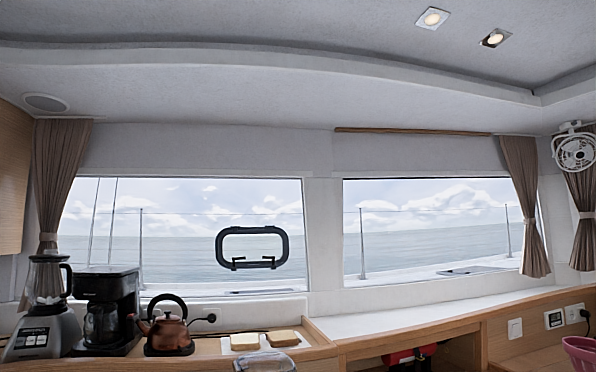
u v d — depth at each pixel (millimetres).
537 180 1383
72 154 1022
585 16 738
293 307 1186
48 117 1016
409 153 1411
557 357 965
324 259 1293
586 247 1245
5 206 881
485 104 1083
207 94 993
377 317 1169
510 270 1347
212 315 1075
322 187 1346
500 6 707
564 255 1339
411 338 892
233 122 1266
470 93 990
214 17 759
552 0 682
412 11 751
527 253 1311
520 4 696
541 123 1269
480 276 1331
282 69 852
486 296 1298
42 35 726
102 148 1136
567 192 1360
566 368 889
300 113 1198
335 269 1298
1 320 900
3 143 868
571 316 1113
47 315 737
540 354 999
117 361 662
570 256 1322
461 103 1085
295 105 1120
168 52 779
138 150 1174
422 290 1305
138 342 907
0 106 850
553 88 1076
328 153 1381
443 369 1058
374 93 1025
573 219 1329
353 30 842
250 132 1307
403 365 1014
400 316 1151
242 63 819
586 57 921
